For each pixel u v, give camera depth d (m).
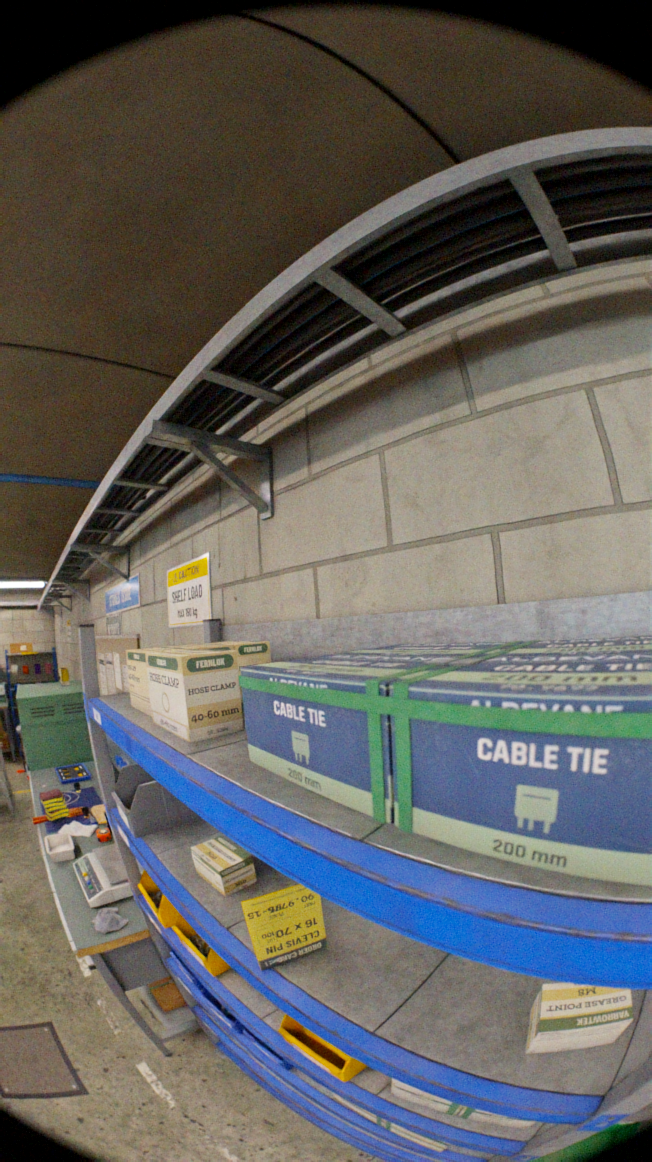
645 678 0.155
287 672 0.339
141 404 1.284
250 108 0.209
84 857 1.064
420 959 0.338
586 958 0.097
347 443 0.746
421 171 0.406
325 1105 0.266
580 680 0.181
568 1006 0.164
